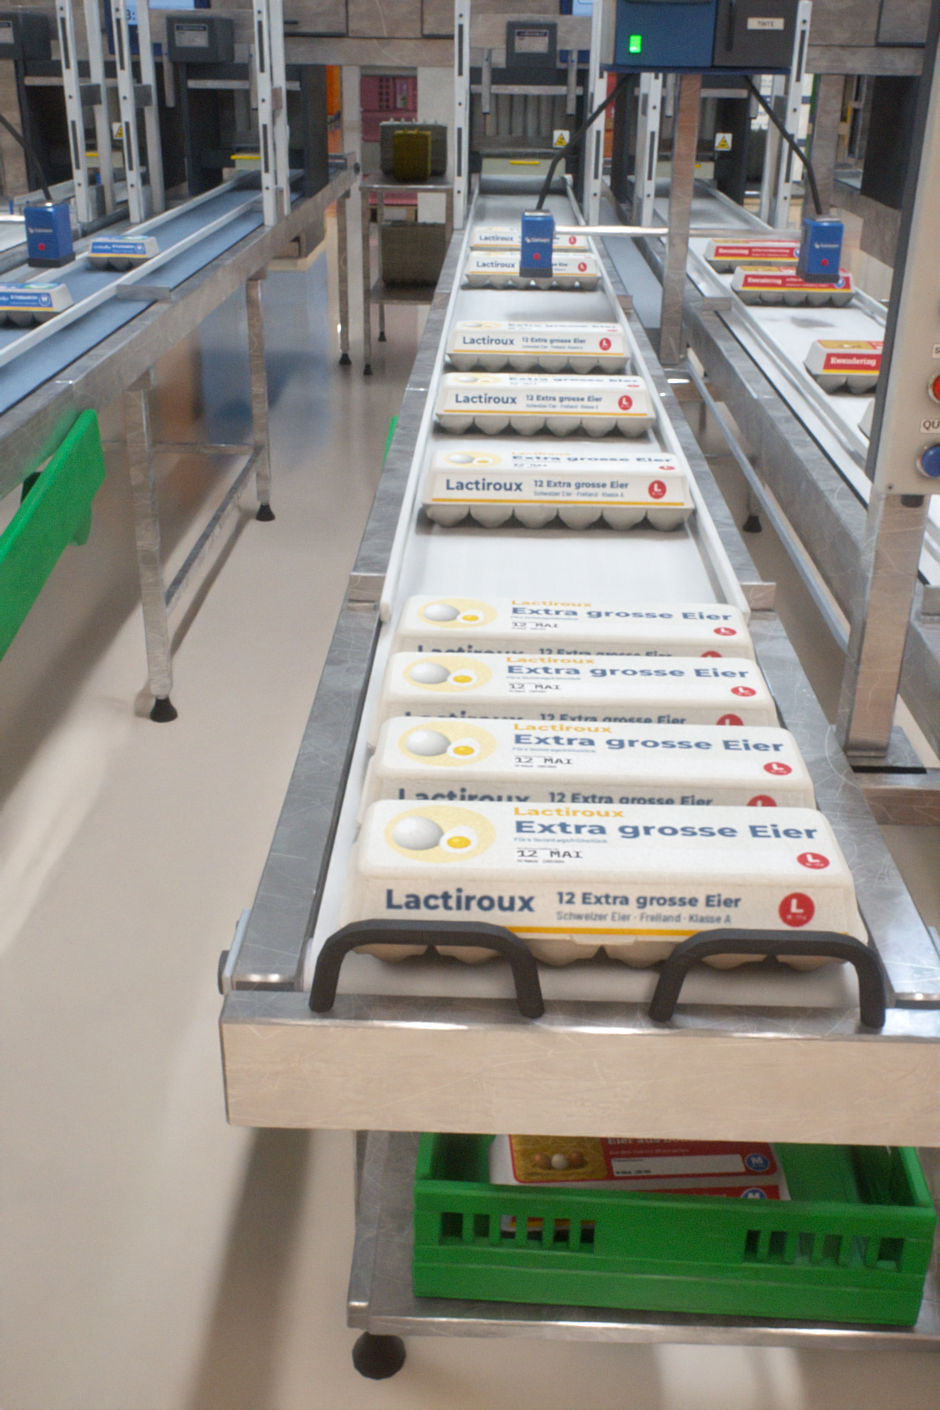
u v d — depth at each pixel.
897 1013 0.776
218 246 3.561
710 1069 0.768
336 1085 0.780
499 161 4.805
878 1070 0.766
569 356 2.210
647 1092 0.776
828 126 4.610
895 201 4.697
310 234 4.875
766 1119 0.783
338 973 0.763
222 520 3.479
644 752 0.893
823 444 1.868
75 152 3.917
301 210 4.516
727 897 0.762
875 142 4.970
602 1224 1.062
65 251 2.659
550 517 1.500
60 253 2.629
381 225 6.230
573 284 2.989
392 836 0.793
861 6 4.439
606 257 3.511
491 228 3.422
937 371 1.019
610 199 5.149
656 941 0.766
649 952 0.777
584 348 2.206
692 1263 1.073
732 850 0.785
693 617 1.106
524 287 3.002
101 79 4.094
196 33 3.797
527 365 2.224
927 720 1.247
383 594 1.241
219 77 4.582
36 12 3.952
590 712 0.965
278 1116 0.791
